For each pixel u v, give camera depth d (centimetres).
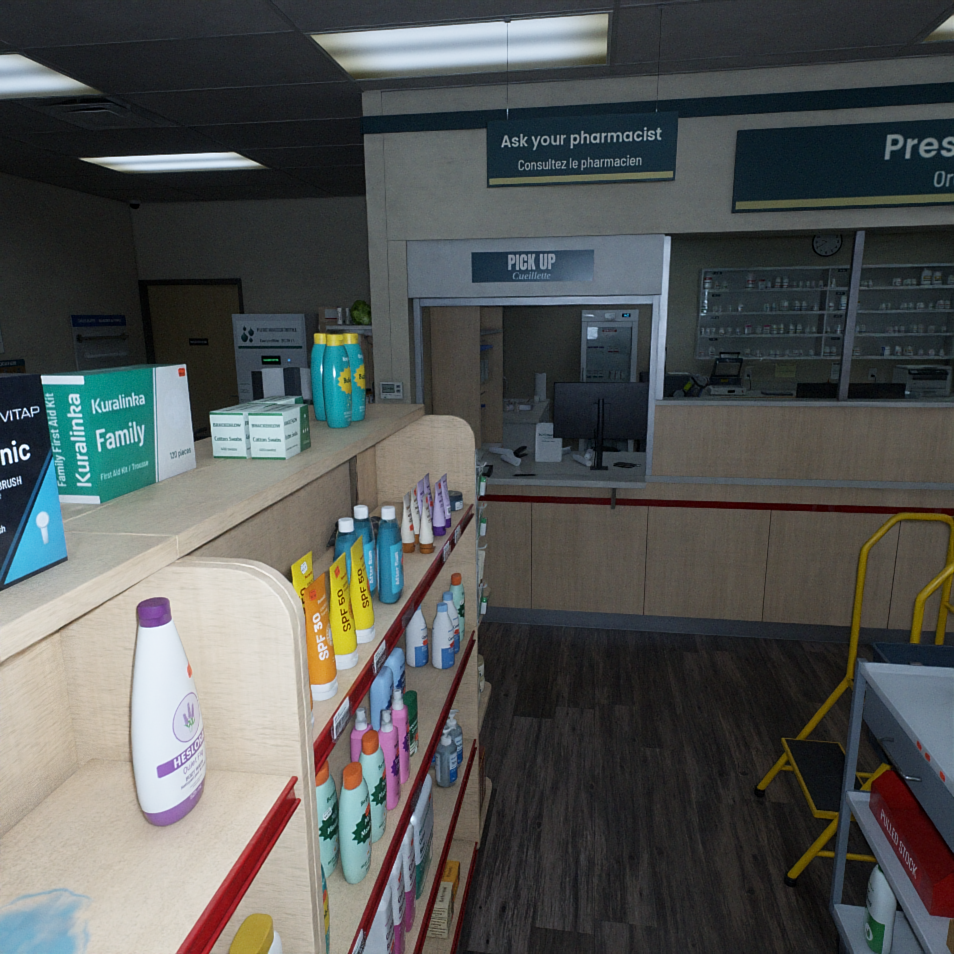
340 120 405.0
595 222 349.3
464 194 356.0
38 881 68.4
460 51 300.0
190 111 386.2
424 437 201.1
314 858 87.9
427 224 362.0
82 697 85.6
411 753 150.7
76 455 94.1
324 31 278.0
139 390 102.6
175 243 689.4
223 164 516.5
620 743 299.7
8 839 73.9
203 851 71.8
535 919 213.3
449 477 202.5
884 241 754.7
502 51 300.5
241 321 628.7
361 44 291.6
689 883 226.3
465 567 207.8
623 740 301.8
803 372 795.4
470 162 352.2
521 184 277.5
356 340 166.2
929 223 327.4
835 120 324.1
